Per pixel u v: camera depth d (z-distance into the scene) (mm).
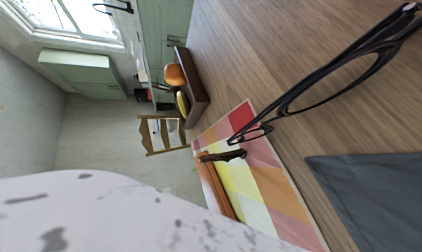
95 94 1982
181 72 294
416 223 54
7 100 1265
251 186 159
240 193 186
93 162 1811
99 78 1662
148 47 1120
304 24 80
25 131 1384
